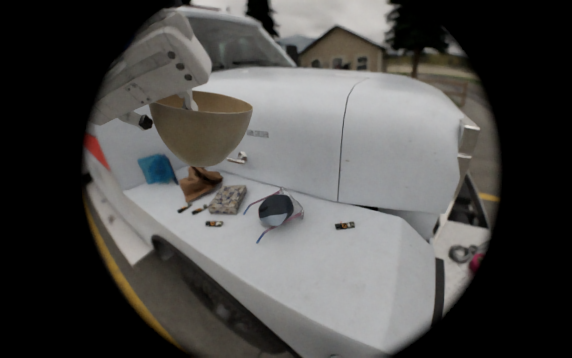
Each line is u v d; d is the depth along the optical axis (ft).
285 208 1.599
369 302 1.035
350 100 1.490
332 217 1.725
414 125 1.369
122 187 2.393
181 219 1.834
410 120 1.376
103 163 2.467
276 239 1.542
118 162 2.276
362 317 0.964
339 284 1.162
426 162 1.432
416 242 1.517
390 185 1.629
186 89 0.688
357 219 1.676
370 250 1.371
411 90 1.603
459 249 2.047
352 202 1.841
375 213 1.724
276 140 1.926
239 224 1.729
